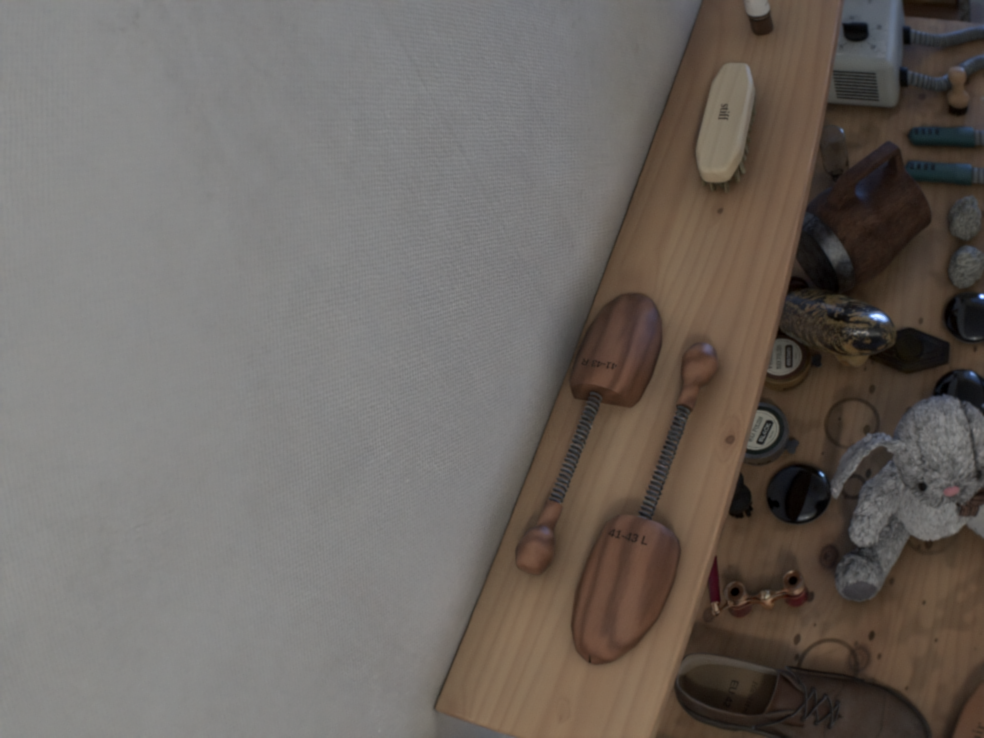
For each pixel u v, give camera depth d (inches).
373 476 24.05
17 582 14.95
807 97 35.77
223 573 19.66
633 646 26.63
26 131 14.14
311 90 20.23
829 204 45.26
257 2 18.34
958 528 37.58
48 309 15.12
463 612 28.89
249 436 19.97
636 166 36.50
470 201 26.44
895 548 38.51
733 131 34.11
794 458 44.44
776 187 33.88
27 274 14.64
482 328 27.84
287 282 20.45
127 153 16.16
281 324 20.45
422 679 27.25
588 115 32.31
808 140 34.54
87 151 15.36
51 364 15.32
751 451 44.47
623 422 30.98
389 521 24.89
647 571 26.81
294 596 21.81
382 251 23.26
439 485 26.82
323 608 22.82
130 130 16.13
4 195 13.98
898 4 53.30
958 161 49.83
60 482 15.72
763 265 32.24
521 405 30.51
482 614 29.06
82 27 14.72
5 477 14.63
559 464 31.01
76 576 16.16
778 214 33.18
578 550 29.08
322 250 21.32
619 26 33.81
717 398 30.14
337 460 22.70
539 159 29.61
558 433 31.67
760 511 43.67
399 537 25.38
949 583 38.03
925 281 46.68
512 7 27.09
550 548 28.54
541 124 29.46
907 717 34.38
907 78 52.71
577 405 32.00
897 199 44.85
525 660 27.69
